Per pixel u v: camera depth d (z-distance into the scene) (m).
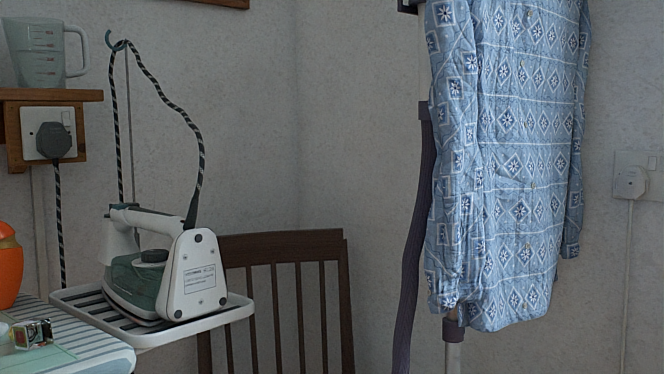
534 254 0.943
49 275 1.171
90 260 1.229
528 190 0.917
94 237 1.232
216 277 0.825
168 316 0.781
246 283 1.539
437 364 1.387
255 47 1.501
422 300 1.398
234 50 1.454
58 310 0.851
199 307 0.808
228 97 1.452
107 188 1.244
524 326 1.227
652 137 1.029
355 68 1.468
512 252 0.923
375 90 1.432
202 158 0.783
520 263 0.932
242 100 1.484
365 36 1.437
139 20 1.267
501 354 1.270
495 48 0.839
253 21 1.490
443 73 0.759
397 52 1.377
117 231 0.929
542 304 0.962
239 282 1.522
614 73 1.061
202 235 0.803
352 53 1.470
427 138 0.940
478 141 0.822
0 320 0.806
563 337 1.173
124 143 1.264
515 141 0.893
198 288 0.804
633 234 1.065
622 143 1.063
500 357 1.273
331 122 1.541
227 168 1.466
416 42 1.339
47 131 0.954
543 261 0.962
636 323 1.077
